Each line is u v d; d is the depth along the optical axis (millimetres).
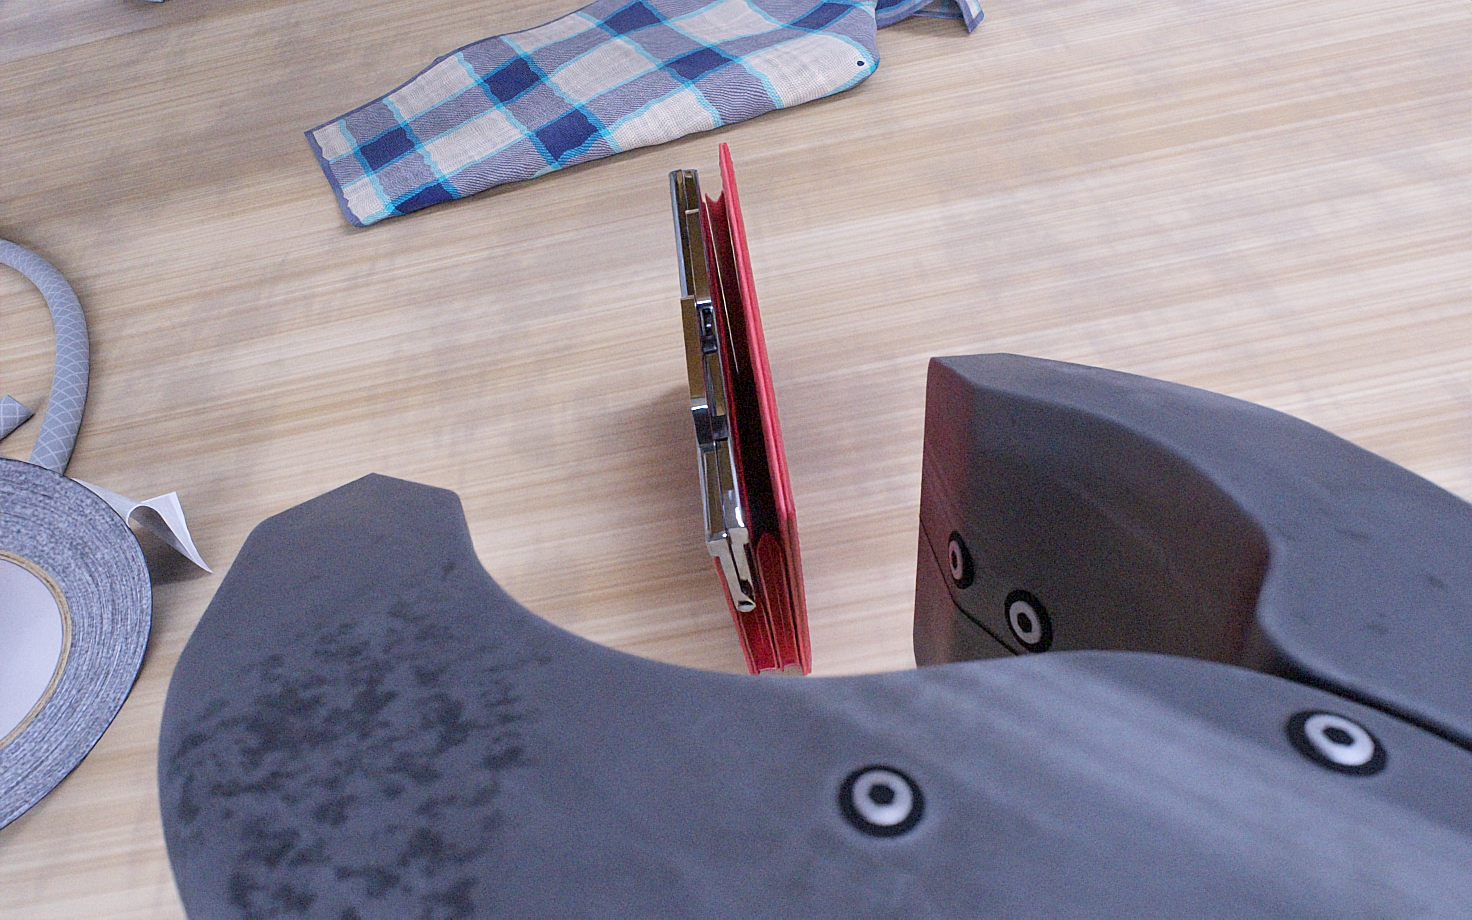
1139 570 75
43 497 189
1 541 183
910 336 252
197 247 336
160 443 275
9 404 283
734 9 372
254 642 58
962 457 103
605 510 233
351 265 313
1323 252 247
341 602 61
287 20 446
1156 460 70
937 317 255
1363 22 308
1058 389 88
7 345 318
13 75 461
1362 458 63
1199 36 317
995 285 259
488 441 253
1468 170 257
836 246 279
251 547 81
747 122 328
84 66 453
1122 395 83
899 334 253
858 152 306
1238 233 256
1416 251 242
